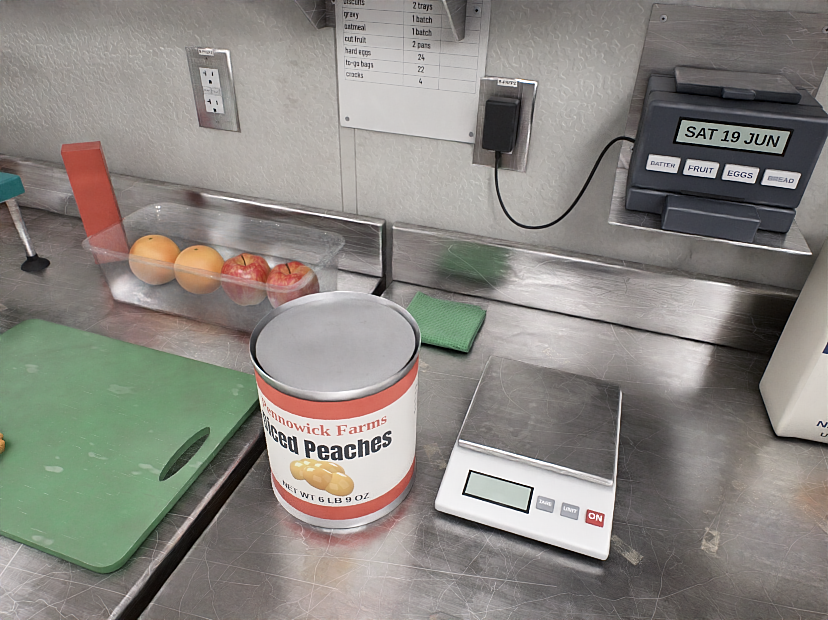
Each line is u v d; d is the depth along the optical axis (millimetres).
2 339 792
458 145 842
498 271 899
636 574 539
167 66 931
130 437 649
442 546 558
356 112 863
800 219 746
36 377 729
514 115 759
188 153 1007
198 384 726
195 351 799
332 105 874
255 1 830
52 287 926
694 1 664
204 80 916
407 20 772
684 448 673
